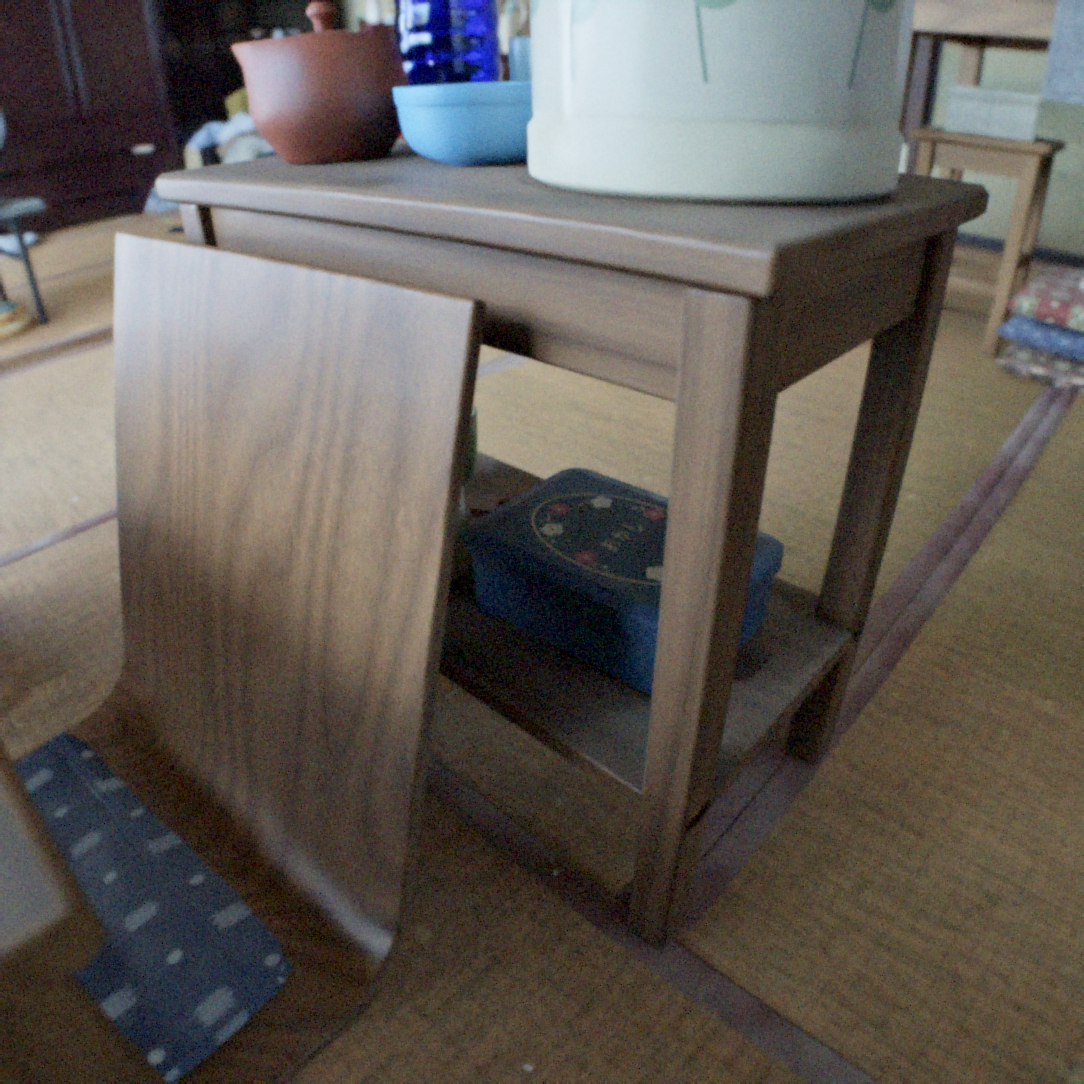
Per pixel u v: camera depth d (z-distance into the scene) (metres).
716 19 0.263
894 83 0.295
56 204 3.222
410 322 0.355
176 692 0.616
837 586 0.539
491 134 0.409
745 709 0.487
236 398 0.468
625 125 0.298
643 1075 0.428
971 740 0.644
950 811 0.582
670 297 0.292
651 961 0.491
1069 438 1.165
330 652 0.449
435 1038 0.450
